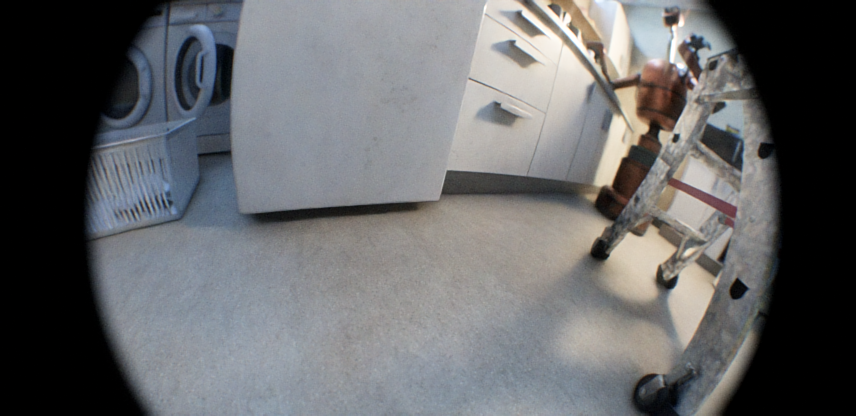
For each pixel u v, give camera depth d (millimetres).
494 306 432
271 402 170
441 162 658
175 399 99
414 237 596
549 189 1361
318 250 460
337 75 392
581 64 835
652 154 1008
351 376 247
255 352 219
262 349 229
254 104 326
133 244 224
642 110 999
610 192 1278
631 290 556
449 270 508
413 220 674
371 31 369
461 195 944
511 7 524
